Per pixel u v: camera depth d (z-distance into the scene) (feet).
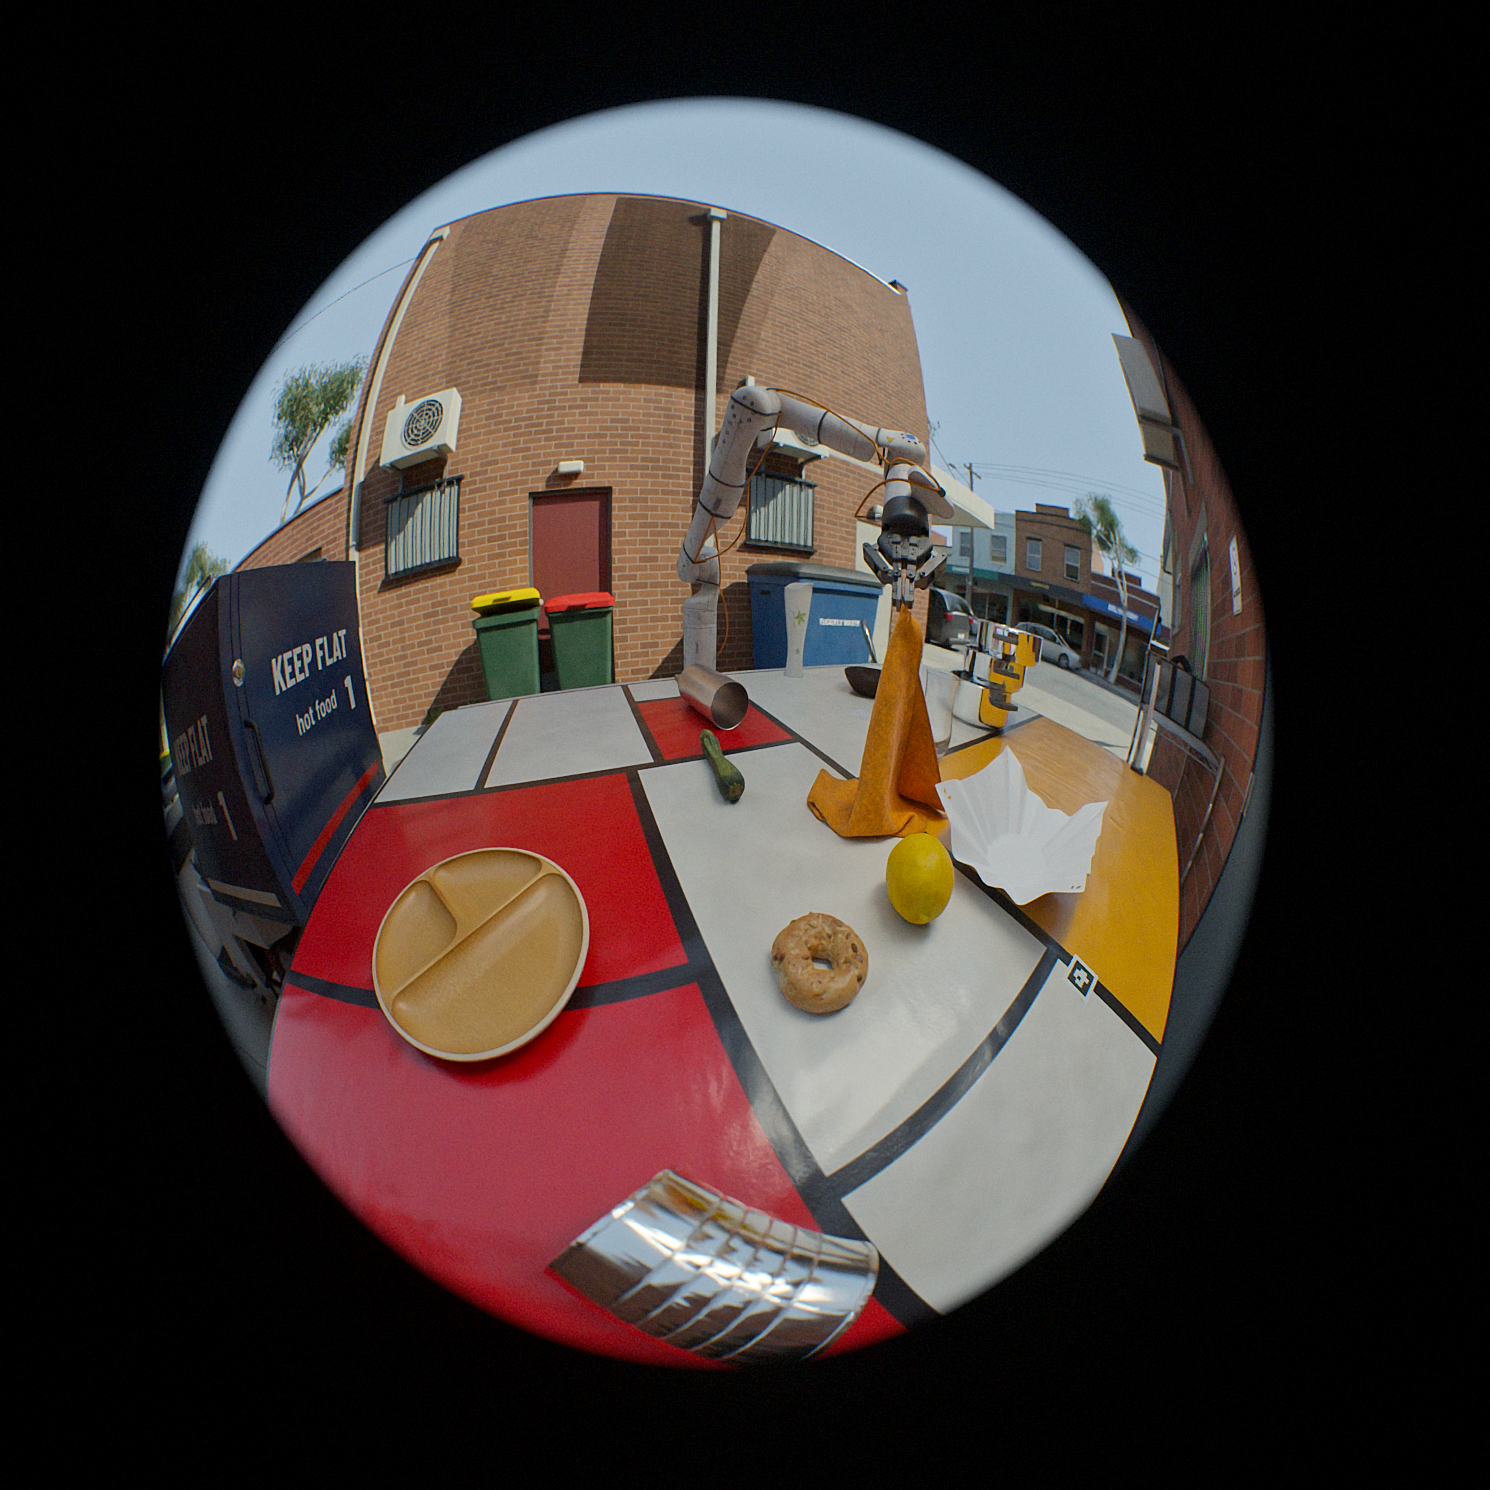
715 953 0.948
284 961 0.987
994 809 1.354
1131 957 0.459
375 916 0.780
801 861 1.304
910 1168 0.330
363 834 1.129
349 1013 0.417
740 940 0.991
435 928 0.819
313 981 0.398
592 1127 0.468
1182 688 1.487
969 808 1.249
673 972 0.884
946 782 1.233
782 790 1.758
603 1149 0.425
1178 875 0.540
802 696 3.119
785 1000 0.804
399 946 0.699
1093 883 0.878
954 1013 0.666
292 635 0.897
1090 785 1.602
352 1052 0.320
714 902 1.128
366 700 1.925
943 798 1.201
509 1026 0.626
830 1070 0.611
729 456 2.058
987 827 1.296
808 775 1.890
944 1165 0.300
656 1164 0.413
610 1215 0.174
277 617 0.715
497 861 1.124
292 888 0.726
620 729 2.397
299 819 0.931
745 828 1.490
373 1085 0.288
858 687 3.156
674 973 0.881
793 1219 0.287
